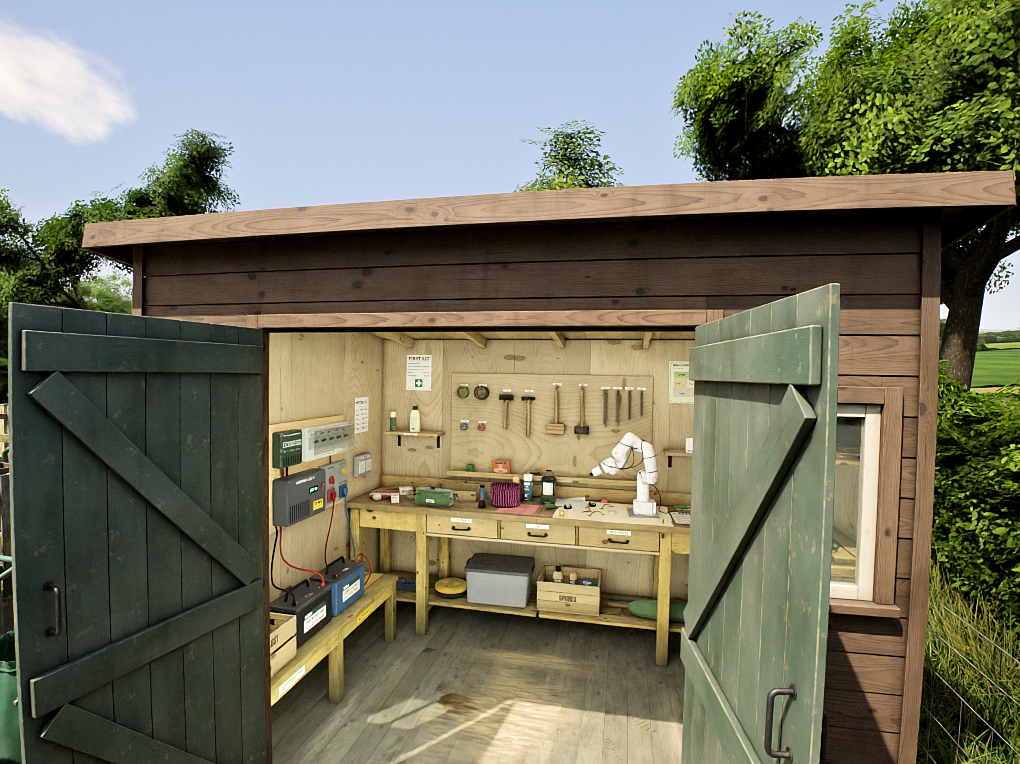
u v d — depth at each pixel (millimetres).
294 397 3103
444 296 1831
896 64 11123
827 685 1582
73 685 1334
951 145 8804
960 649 3071
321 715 2726
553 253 1746
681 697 2934
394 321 1855
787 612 960
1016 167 6672
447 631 3680
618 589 3868
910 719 1517
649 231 1679
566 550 3947
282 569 3012
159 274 2095
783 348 956
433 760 2420
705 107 12253
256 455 1942
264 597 2041
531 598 3756
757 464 1068
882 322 1535
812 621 865
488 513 3475
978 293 9880
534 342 3974
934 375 1492
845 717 1572
